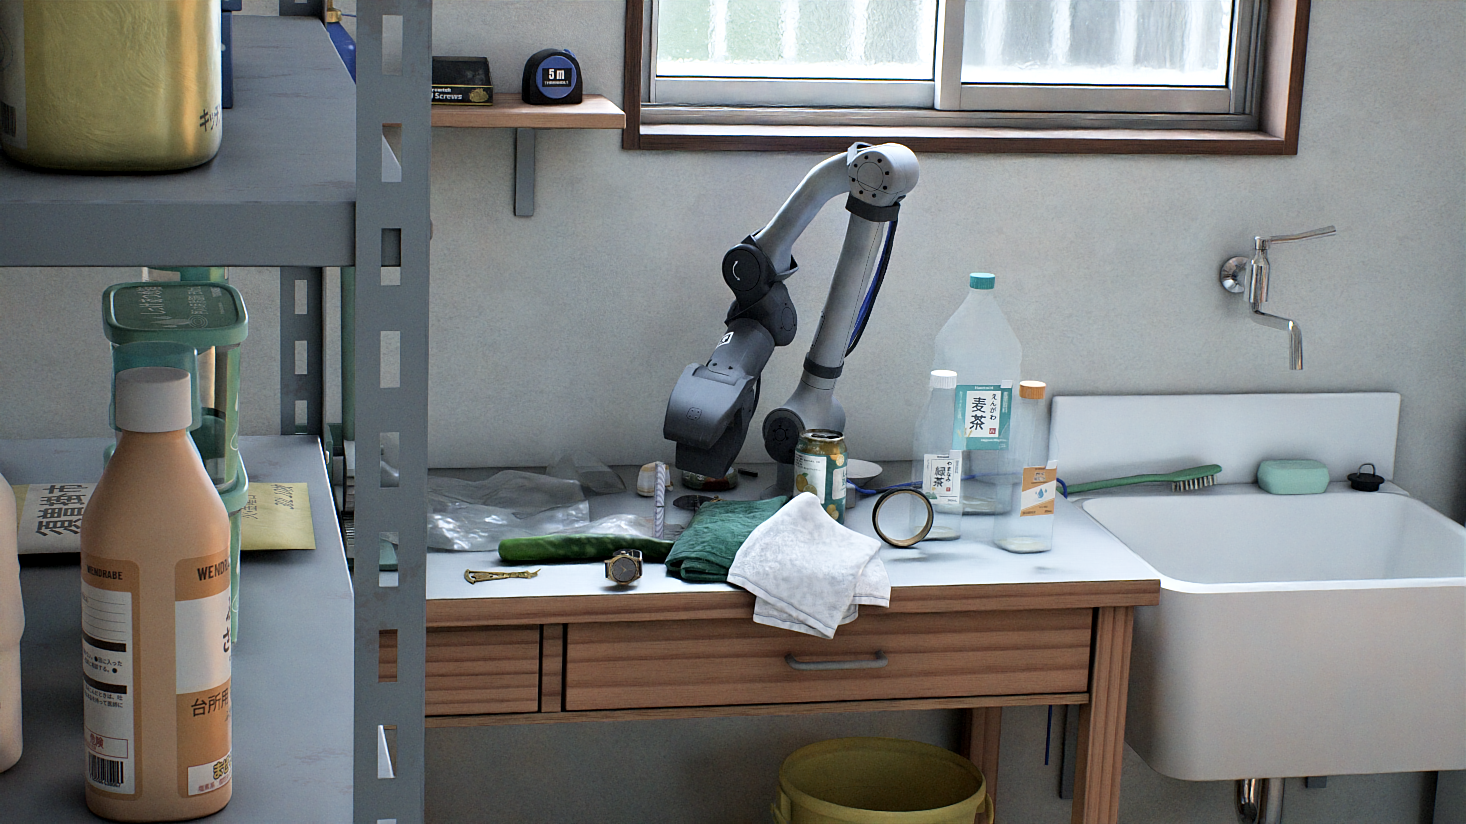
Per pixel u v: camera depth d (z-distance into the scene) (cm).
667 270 351.4
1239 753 335.4
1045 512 322.1
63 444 210.1
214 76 132.3
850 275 328.9
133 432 134.8
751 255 333.9
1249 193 365.9
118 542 133.7
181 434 135.7
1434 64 366.9
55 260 122.6
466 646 302.9
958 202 357.5
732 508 319.0
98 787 137.4
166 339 156.7
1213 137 363.1
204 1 129.9
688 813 371.1
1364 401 375.1
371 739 131.1
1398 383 377.7
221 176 130.4
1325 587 329.6
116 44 127.2
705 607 304.1
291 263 124.9
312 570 180.7
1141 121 369.1
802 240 354.2
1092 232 362.5
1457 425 381.3
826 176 328.9
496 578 304.7
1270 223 367.6
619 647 306.8
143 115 128.3
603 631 306.0
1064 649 318.8
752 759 371.1
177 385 134.5
